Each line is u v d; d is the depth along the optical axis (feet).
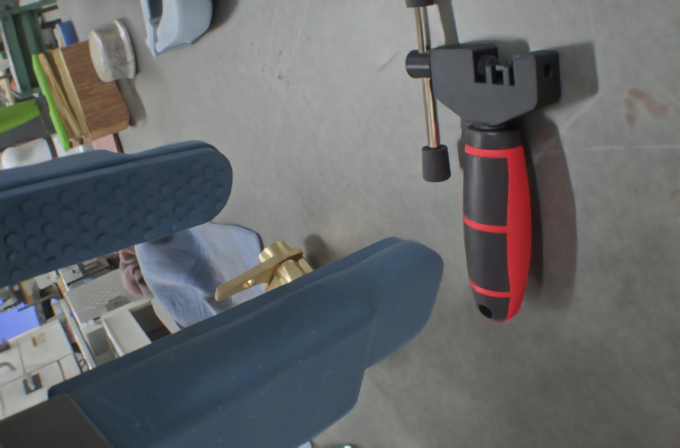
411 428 1.119
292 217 1.190
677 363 0.535
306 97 0.960
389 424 1.199
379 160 0.858
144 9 1.200
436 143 0.686
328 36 0.839
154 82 1.641
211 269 1.805
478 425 0.908
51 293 17.117
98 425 0.173
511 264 0.626
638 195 0.514
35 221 0.339
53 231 0.350
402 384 1.076
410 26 0.689
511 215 0.604
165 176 0.410
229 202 1.476
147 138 1.945
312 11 0.846
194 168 0.429
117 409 0.182
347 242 1.038
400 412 1.131
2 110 1.840
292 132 1.048
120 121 2.010
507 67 0.539
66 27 2.411
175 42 1.149
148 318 10.544
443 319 0.879
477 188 0.614
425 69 0.639
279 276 1.135
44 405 0.171
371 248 0.329
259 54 1.037
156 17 1.228
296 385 0.238
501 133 0.581
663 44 0.432
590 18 0.483
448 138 0.715
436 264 0.336
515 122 0.613
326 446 1.636
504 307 0.657
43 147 8.498
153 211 0.416
